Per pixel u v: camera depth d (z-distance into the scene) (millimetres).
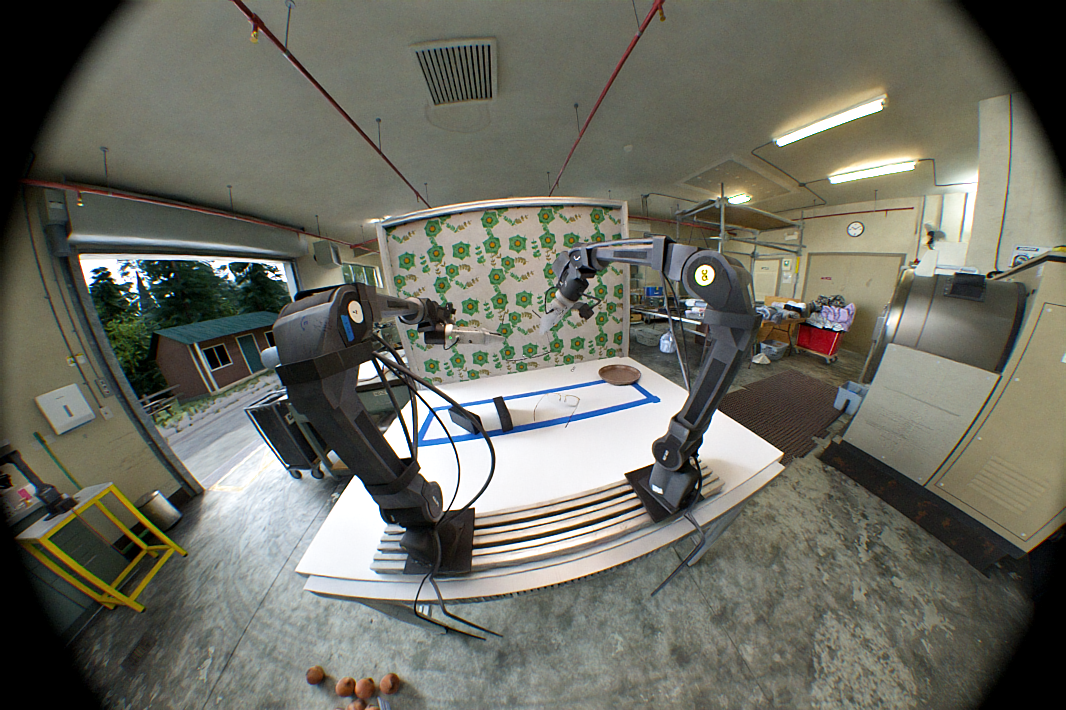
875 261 1645
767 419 1449
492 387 990
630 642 474
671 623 499
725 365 209
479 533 325
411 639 487
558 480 465
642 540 306
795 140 1126
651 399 743
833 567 392
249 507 868
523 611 631
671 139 1786
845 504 587
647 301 6112
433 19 464
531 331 1067
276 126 674
